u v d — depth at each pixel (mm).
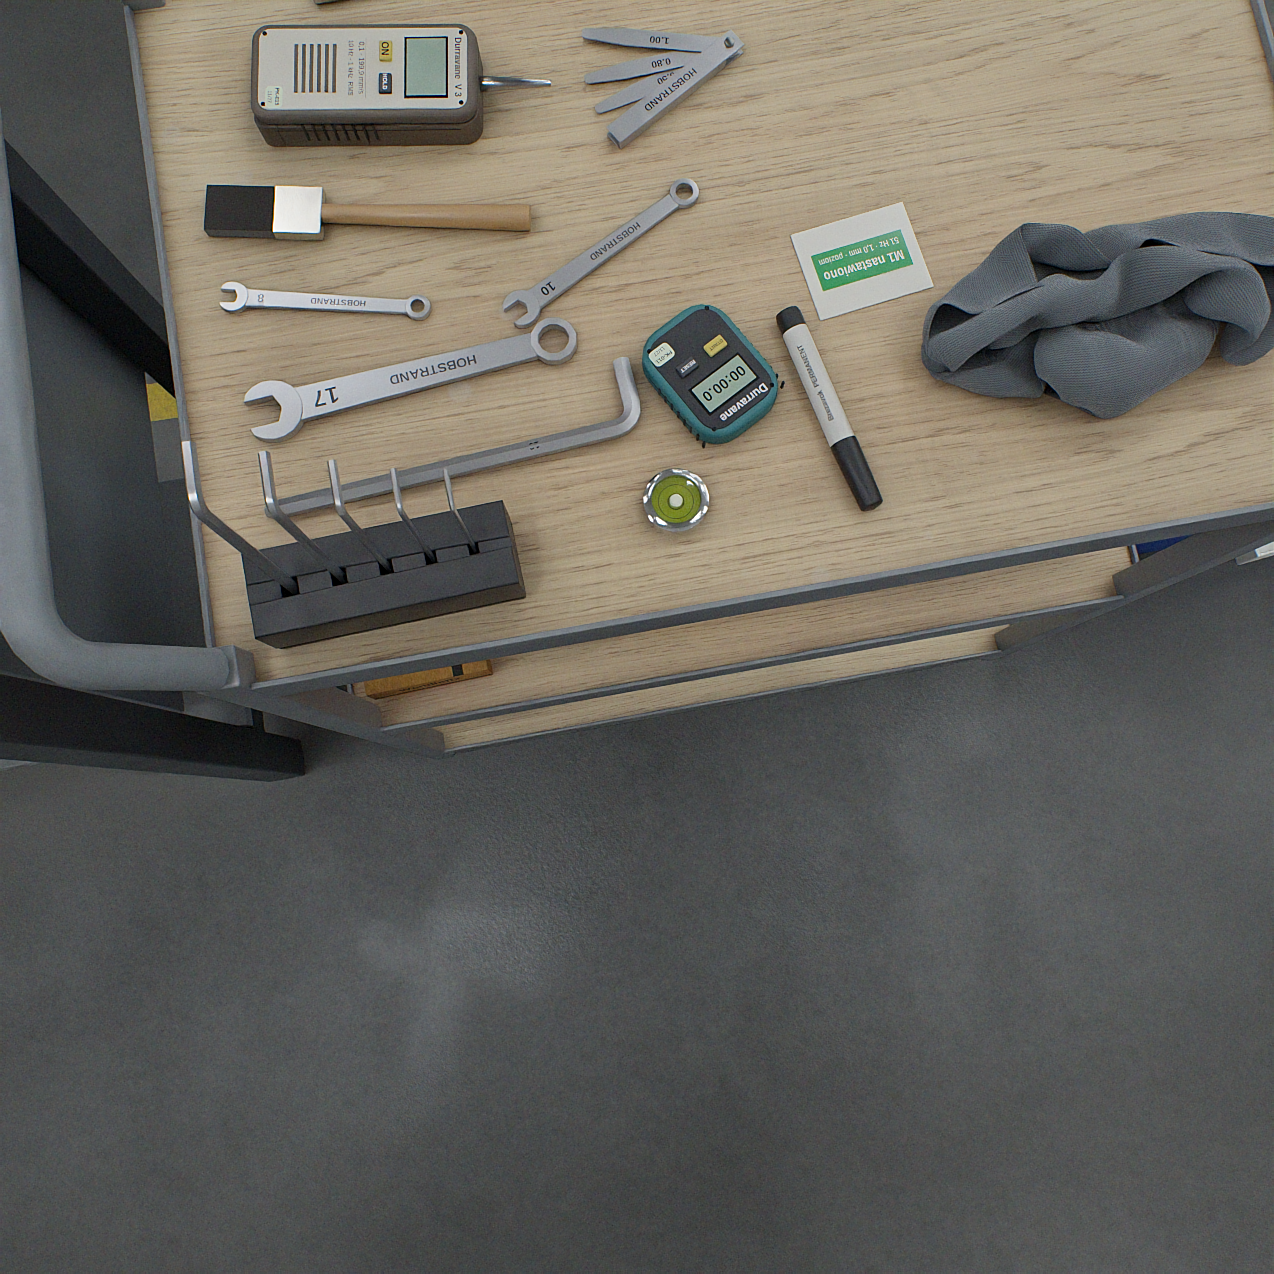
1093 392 631
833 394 656
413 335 676
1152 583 912
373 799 1460
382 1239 1371
